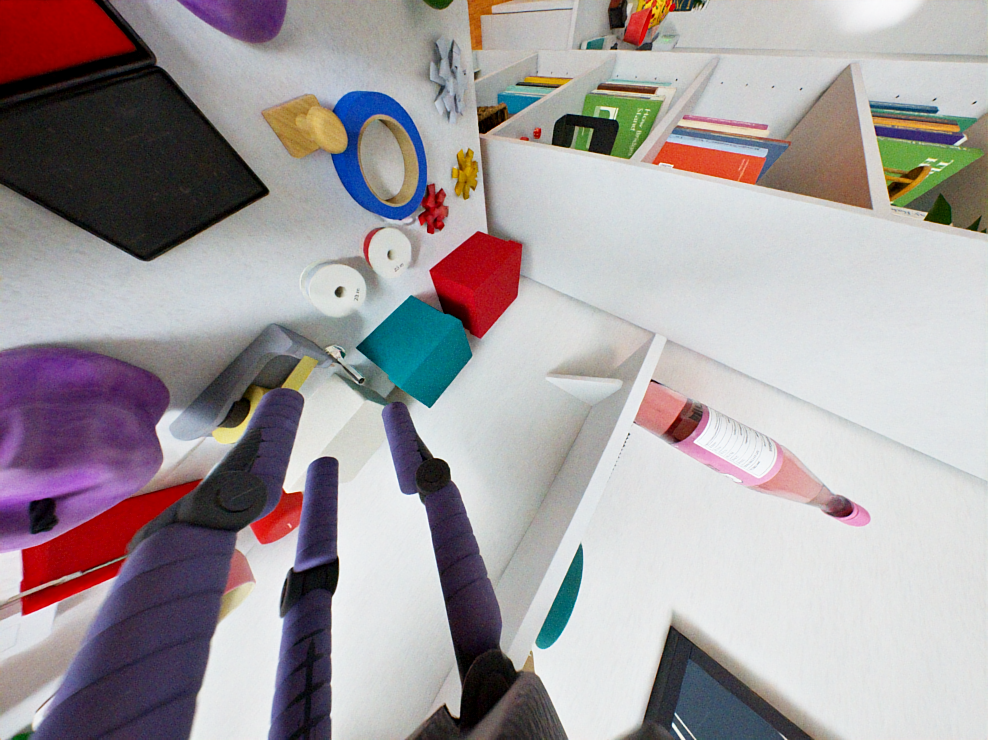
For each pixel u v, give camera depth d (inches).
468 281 14.68
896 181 13.51
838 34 56.40
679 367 18.99
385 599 13.54
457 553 2.37
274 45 5.94
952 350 9.97
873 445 14.92
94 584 6.18
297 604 2.65
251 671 12.40
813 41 58.96
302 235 8.75
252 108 6.19
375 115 7.96
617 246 16.14
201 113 5.41
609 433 10.92
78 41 3.90
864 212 8.85
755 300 13.42
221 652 12.88
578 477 11.43
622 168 12.49
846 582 11.96
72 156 4.51
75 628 8.61
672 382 18.44
